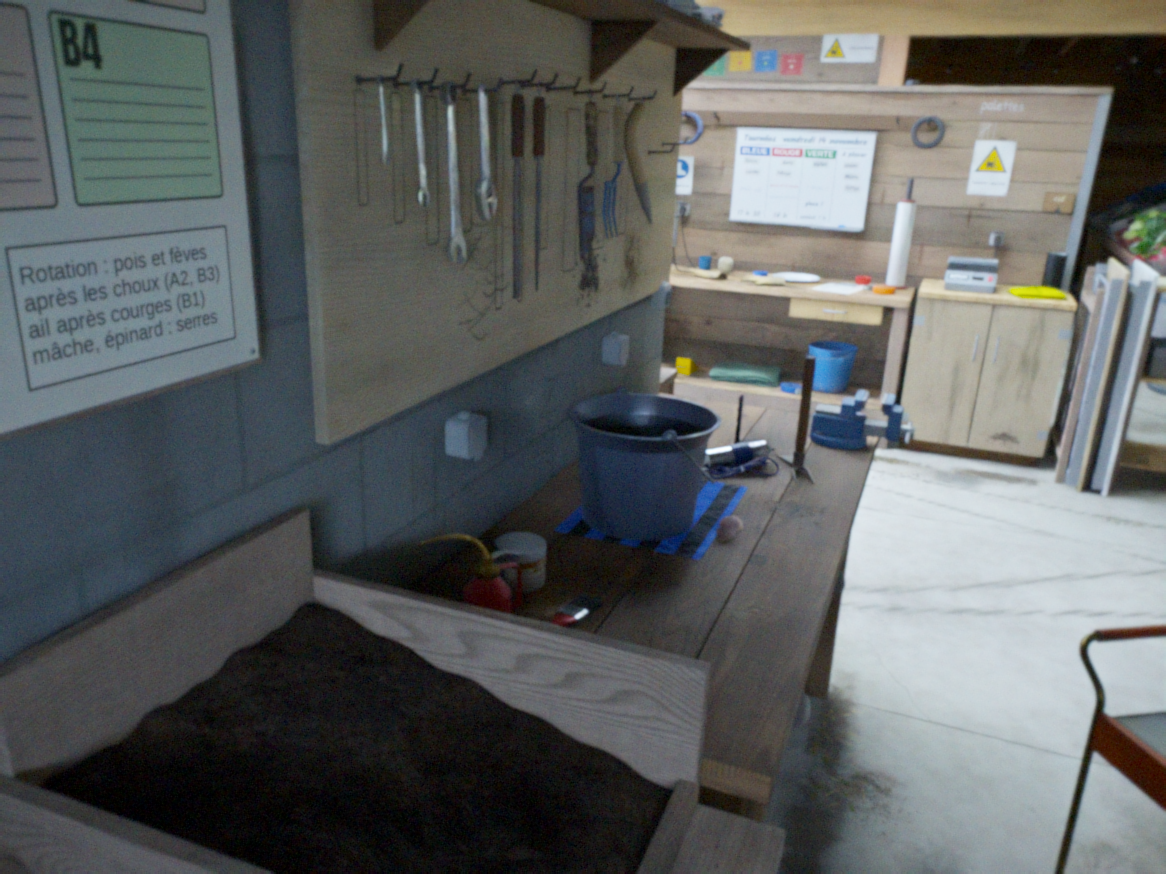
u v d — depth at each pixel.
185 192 1.001
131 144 0.929
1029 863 2.283
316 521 1.339
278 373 1.212
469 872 0.972
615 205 2.230
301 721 1.055
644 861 1.008
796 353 5.805
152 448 1.035
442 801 1.040
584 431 1.809
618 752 1.165
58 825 0.831
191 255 1.022
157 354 0.999
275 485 1.241
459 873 0.970
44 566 0.931
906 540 4.072
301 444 1.279
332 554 1.390
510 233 1.727
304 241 1.217
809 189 5.456
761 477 2.223
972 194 5.193
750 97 5.476
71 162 0.871
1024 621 3.426
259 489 1.212
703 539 1.866
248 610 1.153
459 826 1.017
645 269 2.528
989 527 4.249
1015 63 12.023
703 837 1.110
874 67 7.424
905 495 4.588
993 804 2.476
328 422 1.290
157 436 1.039
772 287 5.208
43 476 0.914
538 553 1.616
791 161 5.443
